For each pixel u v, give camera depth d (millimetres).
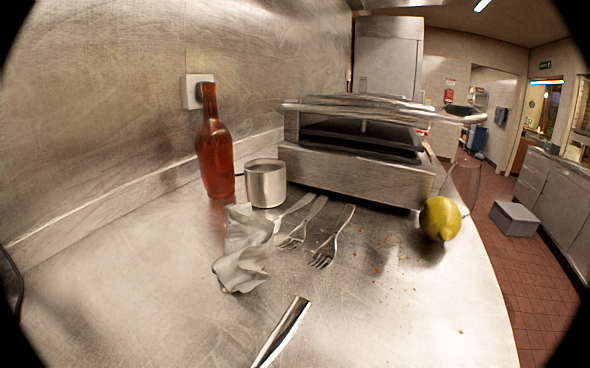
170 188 435
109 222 302
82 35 182
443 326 153
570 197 855
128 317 153
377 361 135
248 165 401
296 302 199
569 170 896
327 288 222
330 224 341
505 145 2715
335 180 408
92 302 152
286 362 140
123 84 288
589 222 582
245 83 611
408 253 267
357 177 382
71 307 133
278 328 170
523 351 452
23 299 100
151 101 355
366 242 296
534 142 2379
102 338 119
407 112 286
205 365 129
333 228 331
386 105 317
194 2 355
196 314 178
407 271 236
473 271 213
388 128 478
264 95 718
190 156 489
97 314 141
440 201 273
